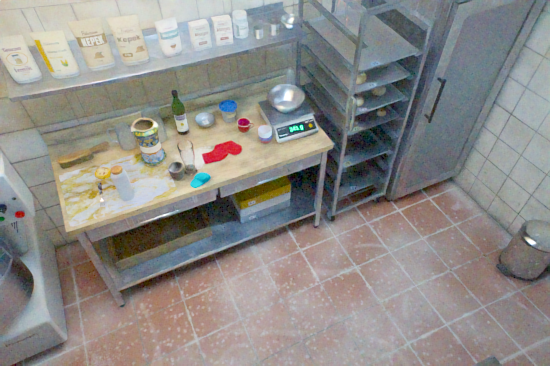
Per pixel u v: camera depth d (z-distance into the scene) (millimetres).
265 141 2587
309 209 3133
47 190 2789
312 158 2679
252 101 2893
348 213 3398
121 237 2930
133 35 2101
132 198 2300
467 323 2824
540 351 2733
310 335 2738
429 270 3070
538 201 2985
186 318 2803
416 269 3073
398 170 3157
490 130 3136
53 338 2534
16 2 2069
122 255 2837
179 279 2987
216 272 3026
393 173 3222
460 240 3248
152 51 2290
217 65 2696
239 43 2370
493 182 3267
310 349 2681
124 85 2522
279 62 2892
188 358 2640
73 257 3101
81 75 2127
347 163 2953
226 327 2765
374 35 2593
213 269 3041
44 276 2567
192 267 3050
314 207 3135
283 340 2714
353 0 2136
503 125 3027
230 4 2477
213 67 2693
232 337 2723
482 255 3166
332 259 3111
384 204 3466
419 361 2656
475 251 3187
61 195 2316
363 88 2506
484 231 3308
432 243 3224
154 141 2356
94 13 2215
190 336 2727
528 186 3012
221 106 2693
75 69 2096
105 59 2135
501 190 3226
